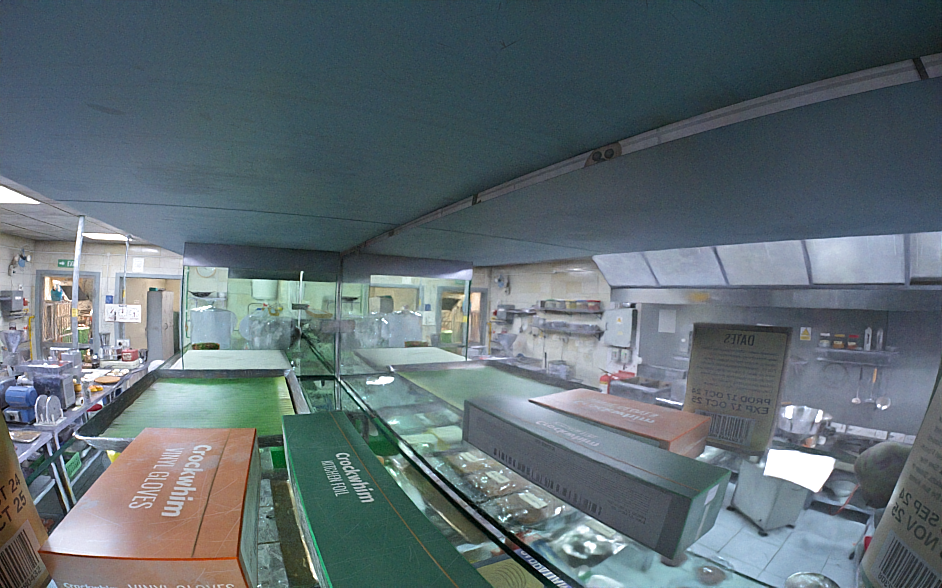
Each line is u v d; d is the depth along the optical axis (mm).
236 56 109
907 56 62
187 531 151
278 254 751
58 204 1835
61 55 77
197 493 195
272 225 487
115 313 3290
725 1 72
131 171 222
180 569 125
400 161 243
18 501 104
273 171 256
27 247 3215
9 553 79
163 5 71
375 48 114
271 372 722
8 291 2843
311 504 198
